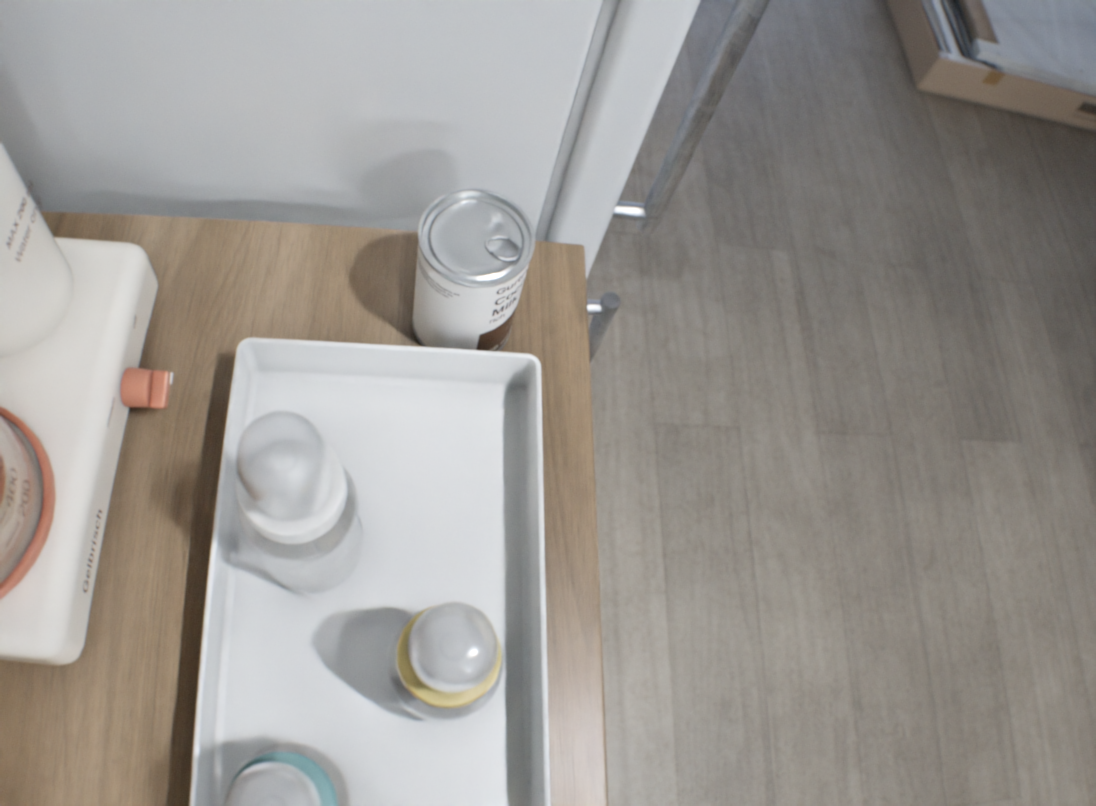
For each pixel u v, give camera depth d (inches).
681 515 62.38
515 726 20.13
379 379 22.97
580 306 25.40
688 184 75.28
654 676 57.23
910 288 75.93
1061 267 81.92
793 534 63.57
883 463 67.72
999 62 86.02
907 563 64.54
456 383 23.38
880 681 60.20
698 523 62.40
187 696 18.97
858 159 81.41
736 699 57.66
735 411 66.81
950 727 59.78
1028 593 65.70
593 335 39.21
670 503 62.59
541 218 29.22
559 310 25.20
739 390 67.65
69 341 19.30
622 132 24.55
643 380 66.25
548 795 17.95
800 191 77.85
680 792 54.38
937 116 87.11
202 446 21.45
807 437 67.21
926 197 81.38
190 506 20.77
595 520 22.84
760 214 75.61
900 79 88.32
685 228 73.14
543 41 21.16
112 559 19.83
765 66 84.21
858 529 64.85
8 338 18.20
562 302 25.34
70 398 18.77
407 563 21.21
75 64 20.60
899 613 62.69
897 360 72.23
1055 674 63.25
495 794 19.39
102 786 17.74
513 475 22.71
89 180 25.11
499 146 24.97
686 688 57.32
